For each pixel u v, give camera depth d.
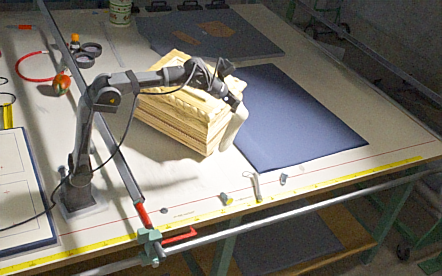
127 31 2.494
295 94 2.242
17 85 1.913
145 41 2.435
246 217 2.413
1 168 1.483
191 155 1.739
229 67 1.336
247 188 1.643
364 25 4.948
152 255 1.350
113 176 1.576
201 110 1.596
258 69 2.387
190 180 1.626
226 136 1.549
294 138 1.937
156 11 2.769
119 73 1.242
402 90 4.410
